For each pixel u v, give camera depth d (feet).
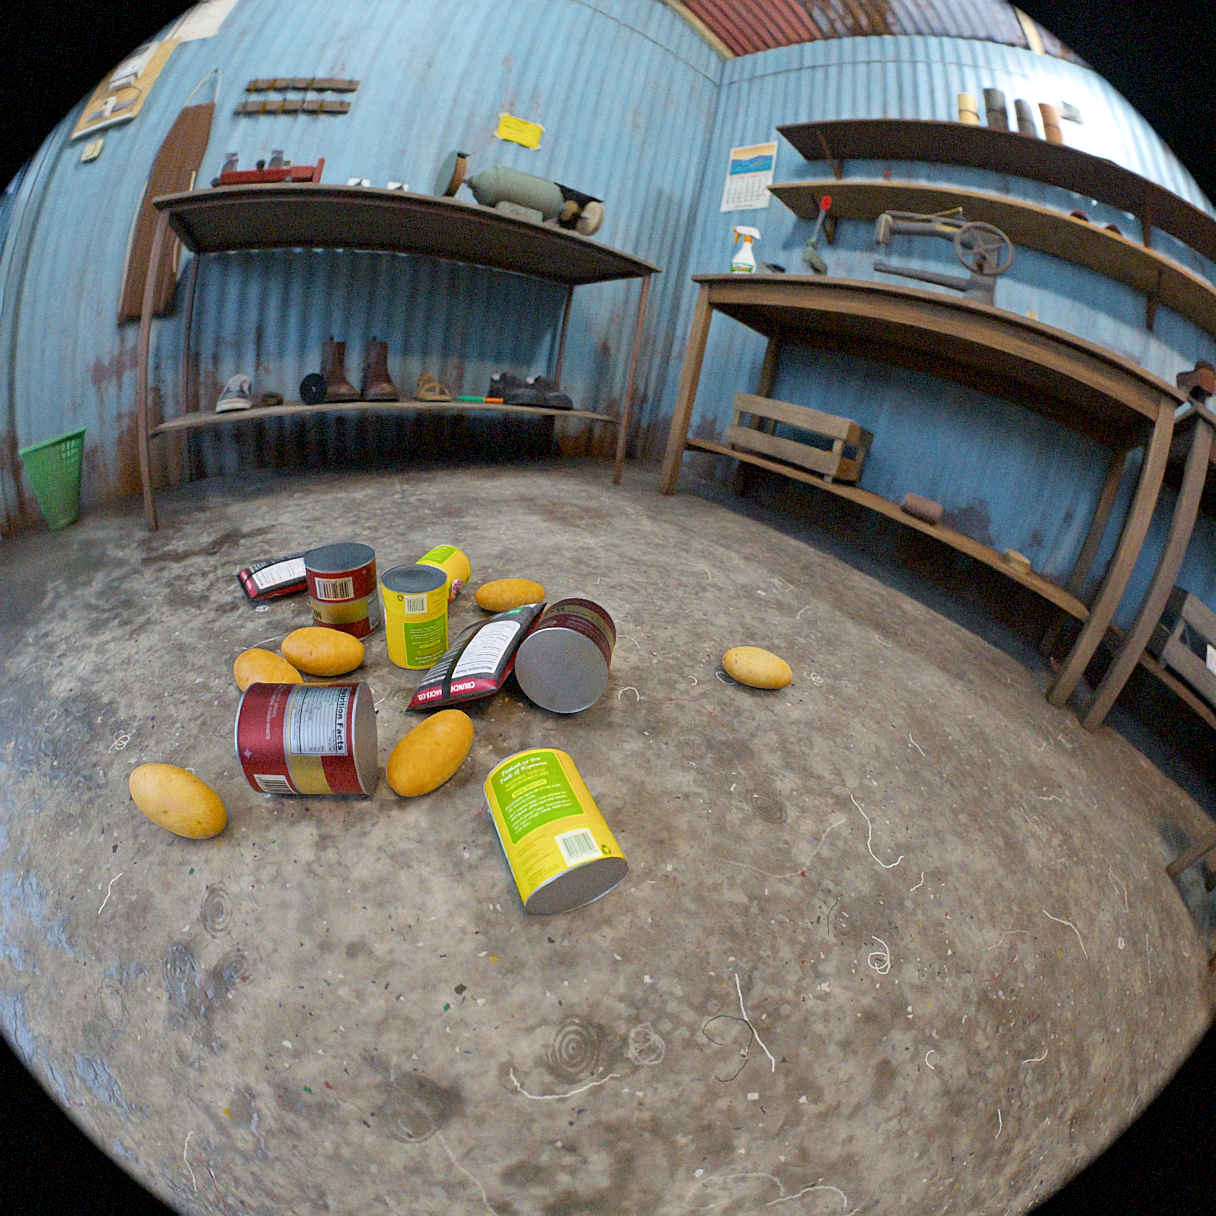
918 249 3.102
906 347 3.606
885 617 2.884
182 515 2.457
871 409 4.350
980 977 0.647
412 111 2.373
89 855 0.485
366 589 1.578
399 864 0.889
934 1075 0.431
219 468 3.447
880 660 2.255
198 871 0.655
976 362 2.925
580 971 0.749
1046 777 1.424
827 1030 0.617
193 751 0.940
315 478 3.657
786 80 2.887
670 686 1.741
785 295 3.175
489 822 1.061
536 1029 0.616
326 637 1.358
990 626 3.337
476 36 1.850
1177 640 1.291
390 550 2.433
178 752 0.911
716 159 4.529
